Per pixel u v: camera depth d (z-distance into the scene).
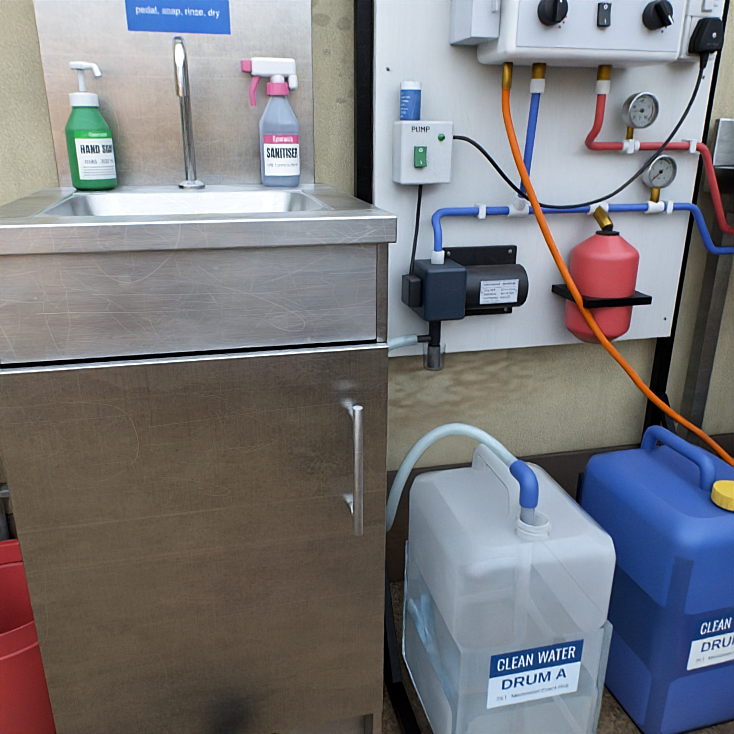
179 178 1.076
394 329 1.250
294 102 1.079
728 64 1.308
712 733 1.139
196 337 0.734
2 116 1.053
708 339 1.420
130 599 0.801
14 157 1.075
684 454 1.135
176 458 0.756
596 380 1.478
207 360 0.727
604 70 1.113
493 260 1.236
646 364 1.495
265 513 0.805
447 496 1.077
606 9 1.008
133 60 1.007
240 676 0.875
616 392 1.501
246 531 0.807
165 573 0.800
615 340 1.374
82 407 0.712
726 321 1.508
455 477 1.136
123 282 0.697
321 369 0.762
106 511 0.757
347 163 1.200
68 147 0.959
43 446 0.716
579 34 1.016
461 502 1.060
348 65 1.147
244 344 0.749
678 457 1.210
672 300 1.373
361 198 1.176
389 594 1.233
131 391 0.719
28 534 0.744
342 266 0.746
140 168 1.058
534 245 1.261
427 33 1.094
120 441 0.734
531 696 1.021
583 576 1.094
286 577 0.842
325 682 0.912
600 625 1.004
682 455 1.149
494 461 1.082
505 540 0.963
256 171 1.100
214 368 0.732
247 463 0.778
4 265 0.665
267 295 0.737
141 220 0.671
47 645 0.795
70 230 0.650
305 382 0.762
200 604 0.826
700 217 1.295
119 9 0.982
